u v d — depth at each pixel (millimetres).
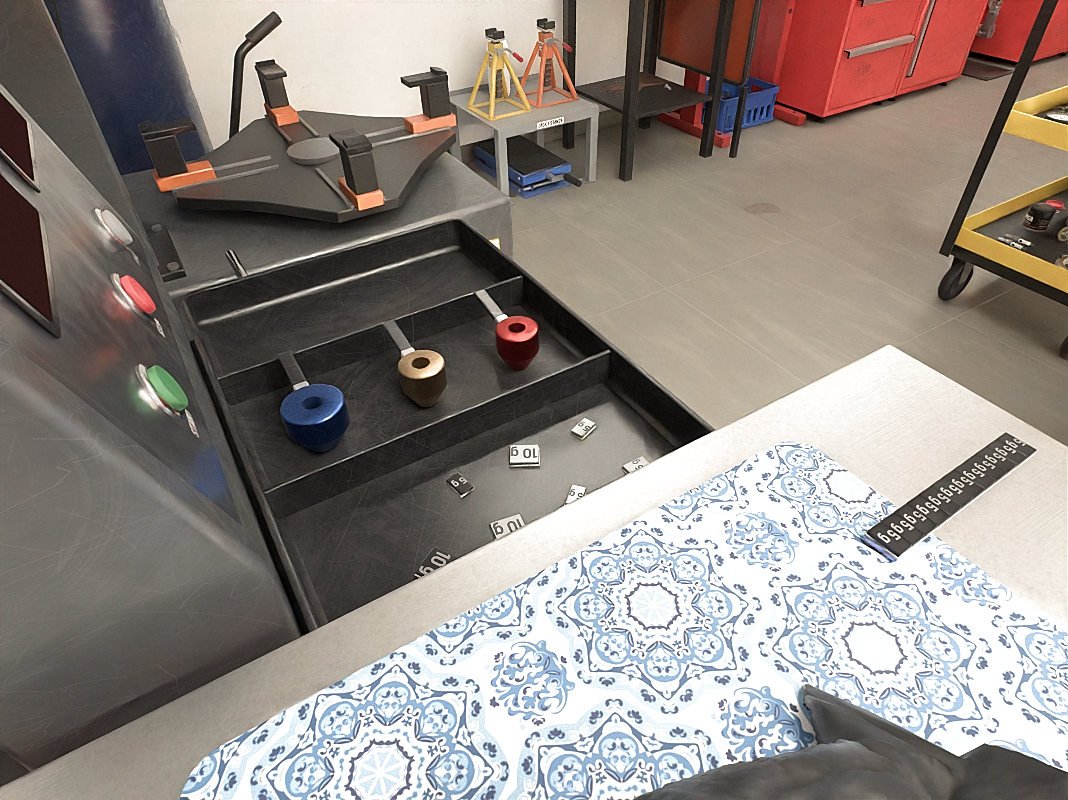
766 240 2415
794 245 2383
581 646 318
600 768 277
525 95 2587
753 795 216
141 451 285
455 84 2788
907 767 242
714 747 283
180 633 330
